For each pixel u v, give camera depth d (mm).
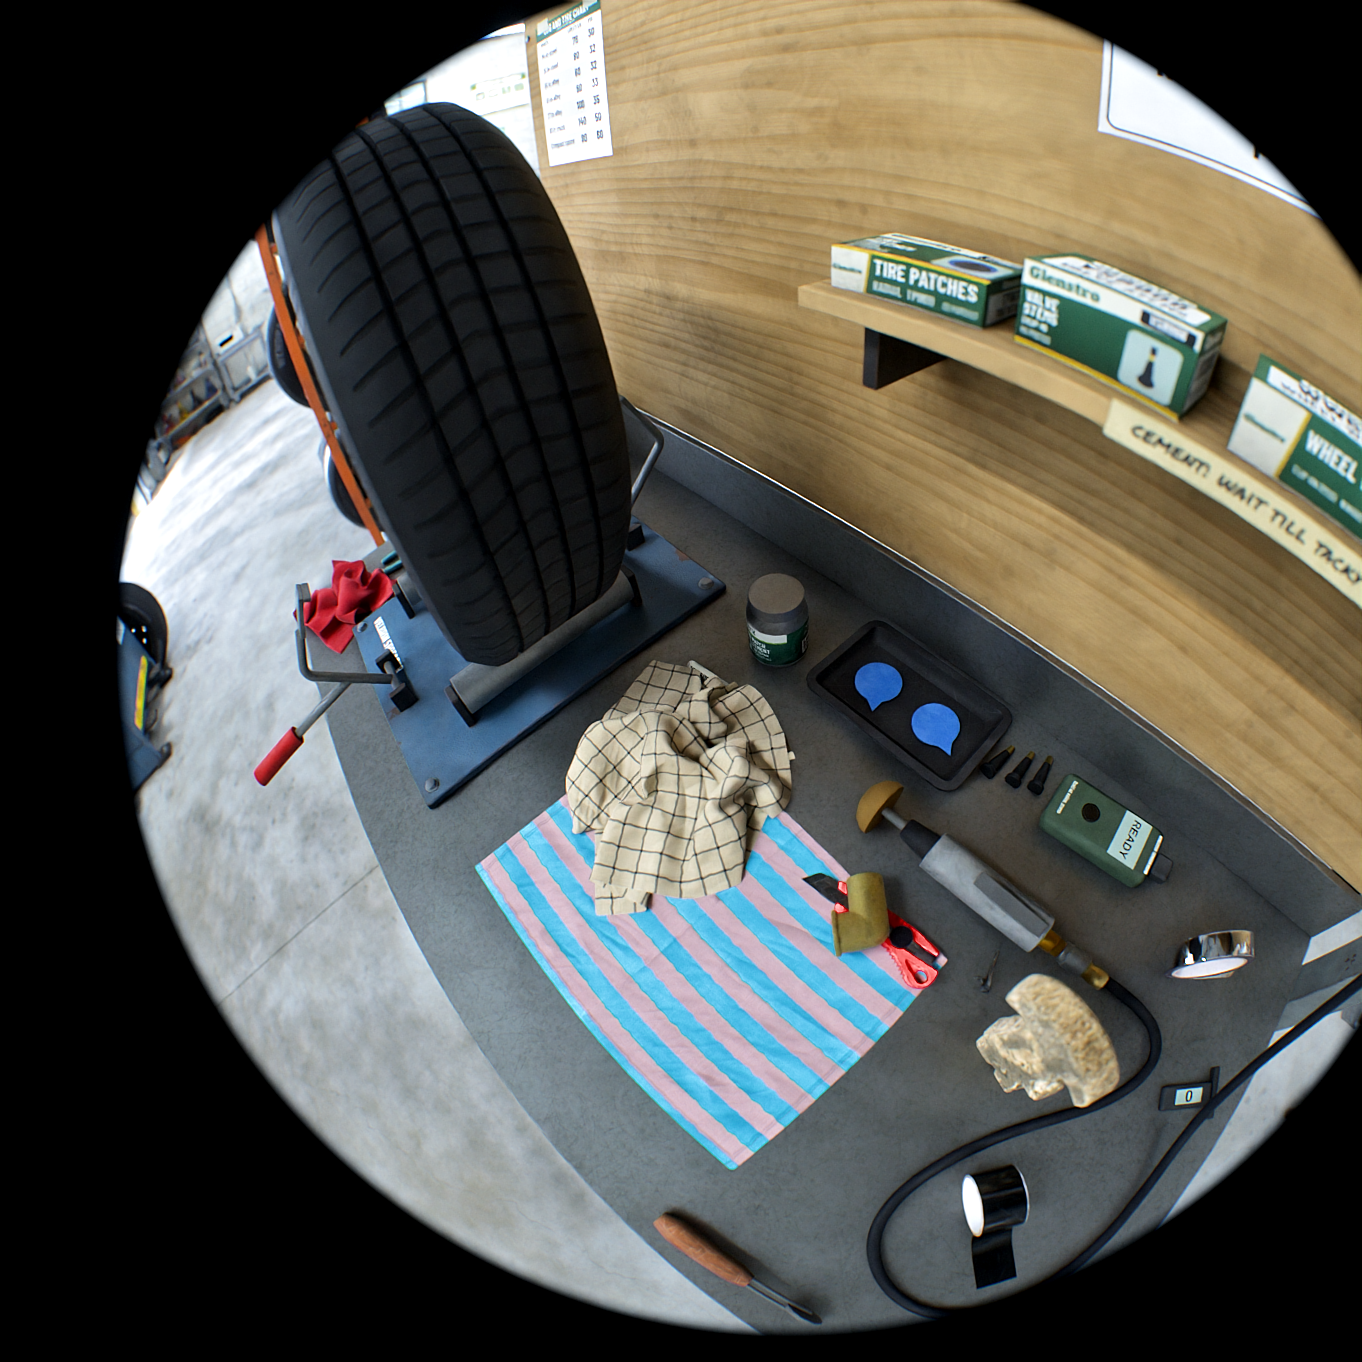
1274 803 450
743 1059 447
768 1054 450
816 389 637
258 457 3316
